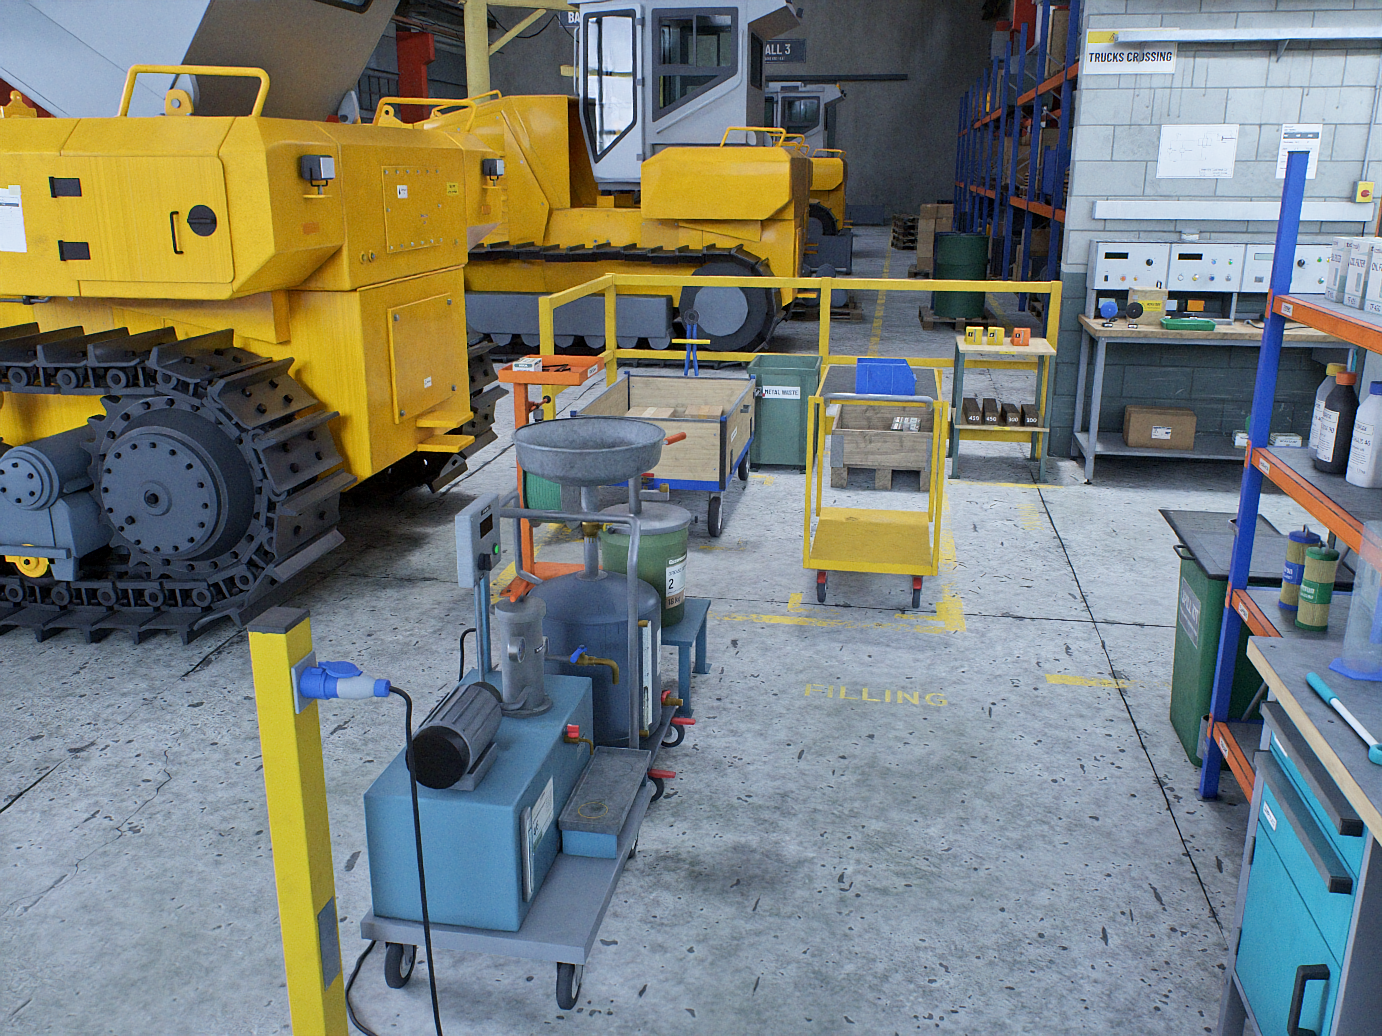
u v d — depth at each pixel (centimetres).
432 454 623.6
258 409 425.0
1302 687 204.0
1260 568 344.0
